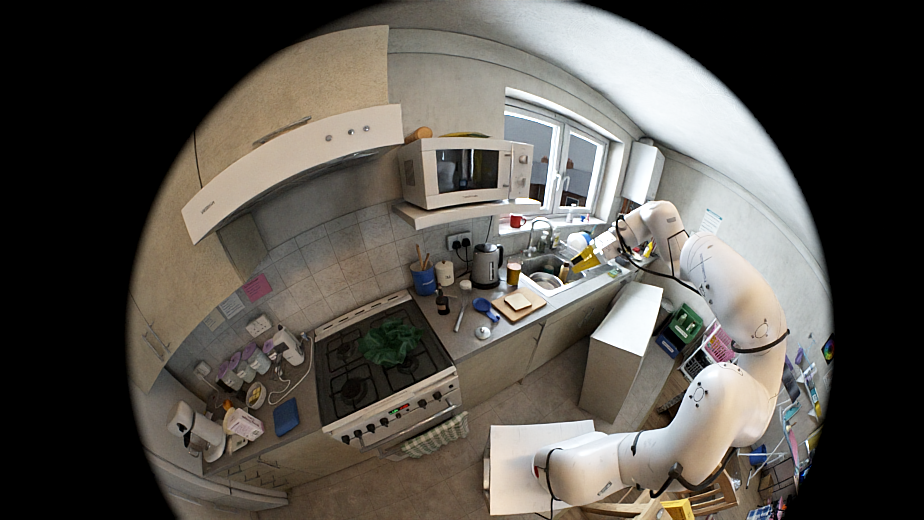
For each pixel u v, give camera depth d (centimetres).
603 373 118.1
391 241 86.7
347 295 91.4
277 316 70.5
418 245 88.9
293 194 44.2
